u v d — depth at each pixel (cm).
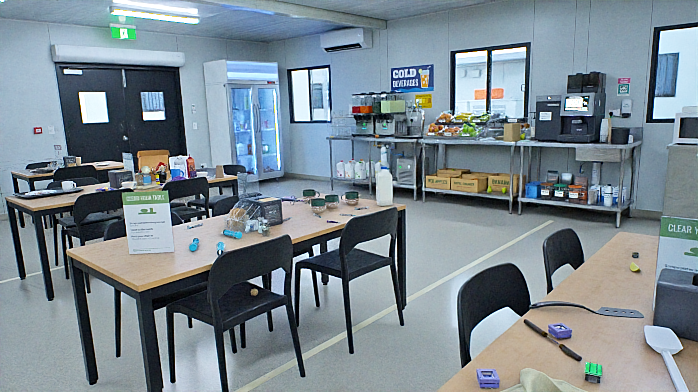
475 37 649.2
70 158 595.7
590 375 110.9
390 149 770.0
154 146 800.3
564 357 121.5
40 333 308.0
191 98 833.3
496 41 630.4
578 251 224.9
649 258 193.5
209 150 870.3
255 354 272.3
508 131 573.4
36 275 421.1
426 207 642.9
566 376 113.2
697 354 120.8
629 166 548.7
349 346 268.9
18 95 645.2
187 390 239.4
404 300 323.9
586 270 182.4
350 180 765.5
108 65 725.2
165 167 472.5
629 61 531.8
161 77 796.9
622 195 521.5
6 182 645.3
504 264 176.0
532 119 615.1
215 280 203.9
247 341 287.9
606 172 566.1
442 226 540.9
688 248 137.5
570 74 575.4
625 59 534.1
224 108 815.4
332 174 794.2
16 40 637.2
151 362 189.9
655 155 529.6
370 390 234.2
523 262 411.5
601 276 175.8
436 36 689.0
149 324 187.6
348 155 844.9
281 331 299.4
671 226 139.3
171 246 224.7
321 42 813.1
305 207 315.4
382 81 767.6
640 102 531.0
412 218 583.7
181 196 425.6
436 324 301.7
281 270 412.2
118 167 609.4
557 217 564.1
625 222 531.2
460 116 650.9
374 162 806.9
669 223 139.5
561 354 123.0
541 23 588.4
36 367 266.4
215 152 857.1
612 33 538.5
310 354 269.9
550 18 580.4
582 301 154.7
